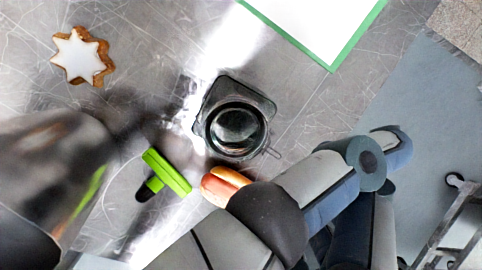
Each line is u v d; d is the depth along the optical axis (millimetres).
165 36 212
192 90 233
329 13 210
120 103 234
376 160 62
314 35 217
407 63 1101
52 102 229
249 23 212
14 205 122
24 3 195
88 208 168
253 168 275
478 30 1059
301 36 216
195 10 205
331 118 256
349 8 209
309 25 213
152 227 301
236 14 208
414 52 1082
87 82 224
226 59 224
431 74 1130
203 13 206
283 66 230
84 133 205
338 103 249
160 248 317
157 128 247
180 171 270
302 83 238
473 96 1193
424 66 1112
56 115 204
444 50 1087
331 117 255
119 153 251
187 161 265
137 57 218
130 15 203
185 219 300
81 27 201
